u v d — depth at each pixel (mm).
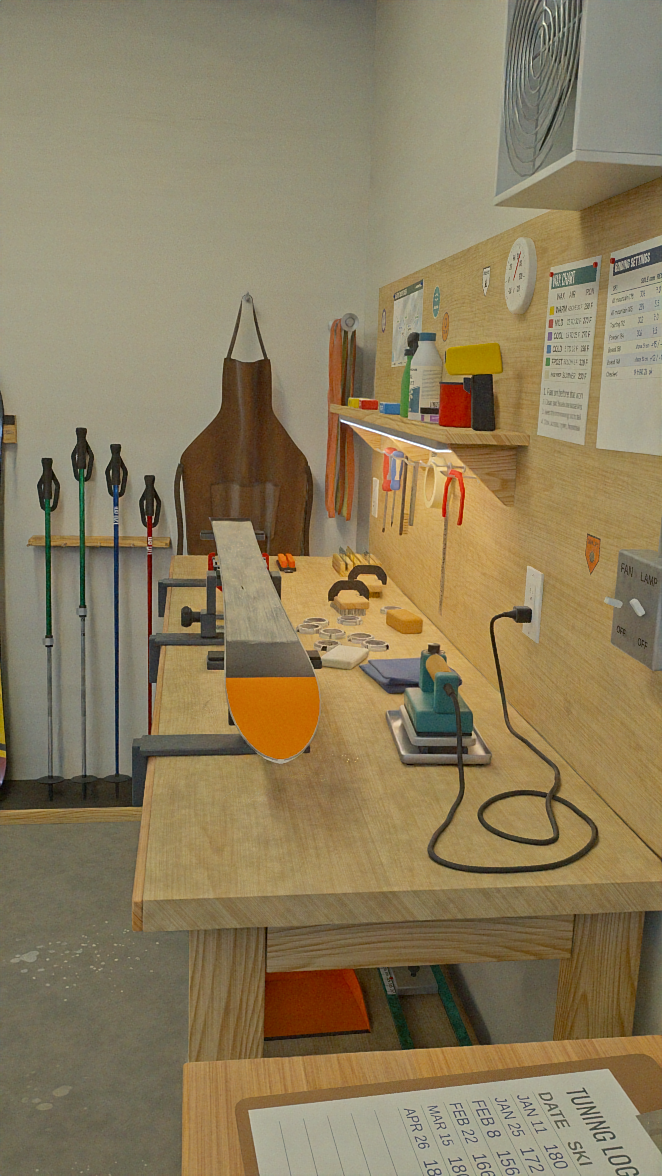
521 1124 691
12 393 3297
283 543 3407
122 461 3341
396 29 2880
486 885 1128
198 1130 681
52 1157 1892
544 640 1597
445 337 2226
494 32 1944
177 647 2065
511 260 1717
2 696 3333
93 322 3283
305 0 3164
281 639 1548
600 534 1380
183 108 3183
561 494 1526
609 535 1351
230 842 1212
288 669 1407
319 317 3374
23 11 3068
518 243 1680
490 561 1887
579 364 1453
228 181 3247
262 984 1170
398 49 2851
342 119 3252
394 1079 737
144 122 3177
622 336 1309
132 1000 2372
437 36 2397
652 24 1115
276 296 3341
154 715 1652
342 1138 673
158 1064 2156
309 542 3532
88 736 3575
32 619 3462
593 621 1403
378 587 2577
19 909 2755
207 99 3187
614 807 1332
